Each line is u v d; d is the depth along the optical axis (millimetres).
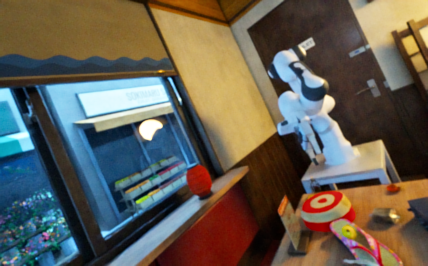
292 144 2089
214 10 2051
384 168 958
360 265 554
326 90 794
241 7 2052
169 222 876
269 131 2009
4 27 731
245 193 1417
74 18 934
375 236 627
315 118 1127
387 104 1577
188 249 906
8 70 697
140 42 1168
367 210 751
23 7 800
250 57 2125
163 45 1301
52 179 754
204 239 983
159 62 1221
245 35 2099
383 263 521
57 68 809
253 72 2146
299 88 1198
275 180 1768
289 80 1017
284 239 797
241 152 1550
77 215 771
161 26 1385
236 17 2107
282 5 1833
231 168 1391
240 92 1859
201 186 960
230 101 1685
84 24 959
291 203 1831
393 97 1546
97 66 932
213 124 1425
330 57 1718
